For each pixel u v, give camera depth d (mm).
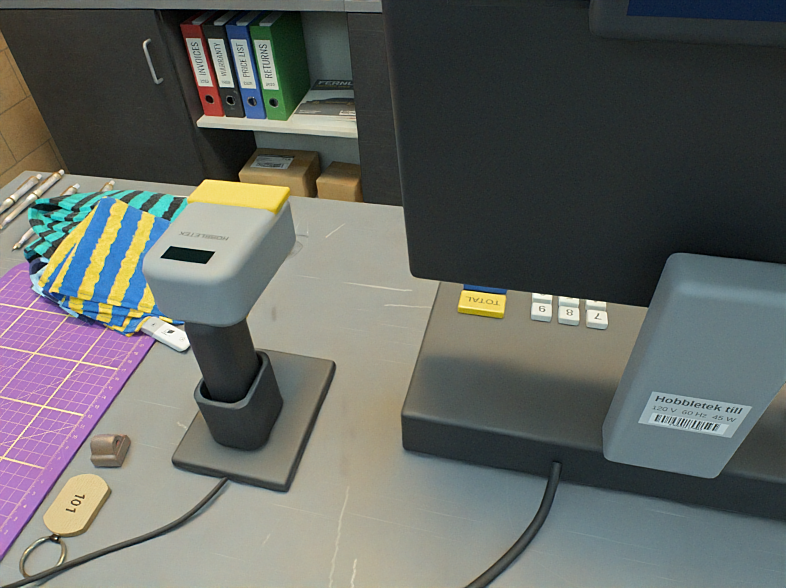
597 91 223
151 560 370
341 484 404
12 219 682
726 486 349
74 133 1988
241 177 2084
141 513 395
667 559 353
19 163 2368
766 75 201
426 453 411
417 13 213
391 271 572
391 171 1771
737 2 157
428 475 406
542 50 214
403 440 407
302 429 426
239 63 1734
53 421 453
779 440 356
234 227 339
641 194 260
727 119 219
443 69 231
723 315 254
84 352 507
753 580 341
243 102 1827
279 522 386
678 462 336
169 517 392
